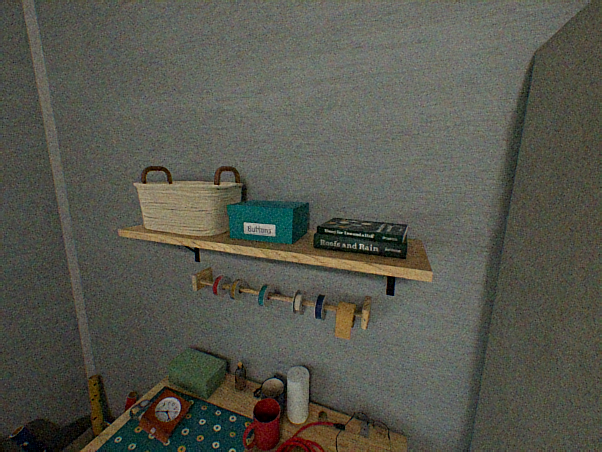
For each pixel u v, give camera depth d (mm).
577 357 341
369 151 689
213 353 1048
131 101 976
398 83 636
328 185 747
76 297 1305
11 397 1110
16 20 1037
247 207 640
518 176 550
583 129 365
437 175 639
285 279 858
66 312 1270
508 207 597
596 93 347
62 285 1246
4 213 1045
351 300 782
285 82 742
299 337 877
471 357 683
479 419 657
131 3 897
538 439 411
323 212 767
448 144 619
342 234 565
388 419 805
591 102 354
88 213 1197
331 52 681
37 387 1189
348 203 734
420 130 636
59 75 1104
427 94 617
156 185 699
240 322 965
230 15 769
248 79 783
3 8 1003
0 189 1030
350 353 815
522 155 540
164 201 708
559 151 416
